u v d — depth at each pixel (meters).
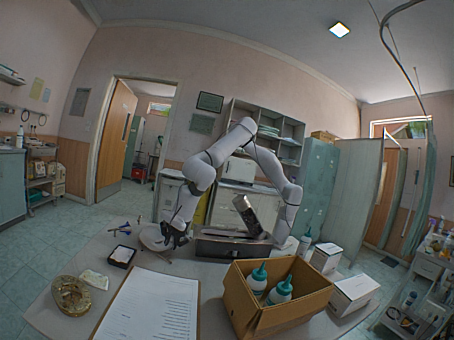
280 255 0.666
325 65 1.895
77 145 1.810
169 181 1.812
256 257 0.606
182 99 2.131
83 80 1.724
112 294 0.255
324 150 2.165
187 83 2.123
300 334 0.225
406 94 1.379
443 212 0.786
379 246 1.732
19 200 0.713
